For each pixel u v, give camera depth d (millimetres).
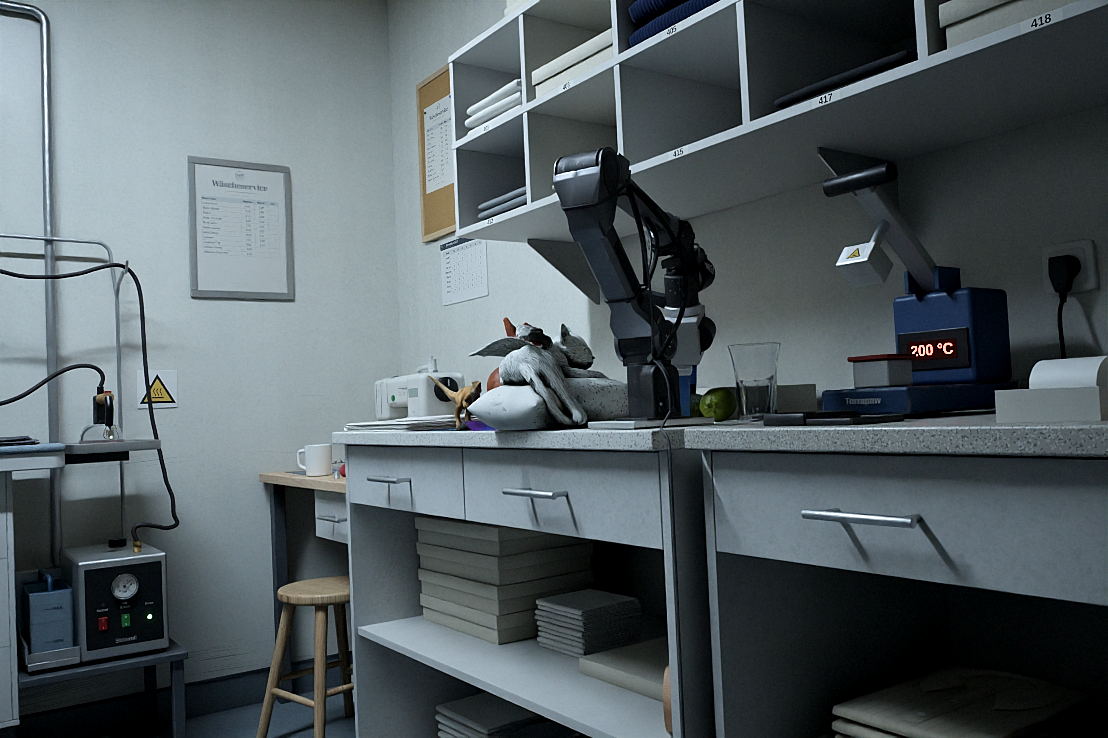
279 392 3154
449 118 3062
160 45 2991
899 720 1209
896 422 1152
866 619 1479
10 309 2705
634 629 1962
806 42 1558
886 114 1402
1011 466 944
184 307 2990
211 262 3042
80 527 2780
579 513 1489
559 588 2125
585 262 2408
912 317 1451
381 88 3439
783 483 1193
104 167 2875
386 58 3458
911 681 1373
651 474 1344
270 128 3187
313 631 3175
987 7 1147
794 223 1898
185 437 2969
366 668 2269
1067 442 869
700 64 1755
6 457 2276
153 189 2955
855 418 1128
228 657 3007
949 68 1211
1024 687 1317
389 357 3397
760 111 1481
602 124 2107
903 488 1048
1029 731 1184
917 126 1473
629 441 1336
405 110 3357
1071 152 1442
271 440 3129
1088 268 1413
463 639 2095
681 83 1821
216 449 3023
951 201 1611
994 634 1541
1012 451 913
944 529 1007
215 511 3010
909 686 1349
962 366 1380
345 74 3359
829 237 1827
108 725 2789
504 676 1791
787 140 1523
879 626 1497
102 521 2816
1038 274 1489
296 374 3192
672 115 1802
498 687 1724
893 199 1684
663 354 1417
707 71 1794
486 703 2247
